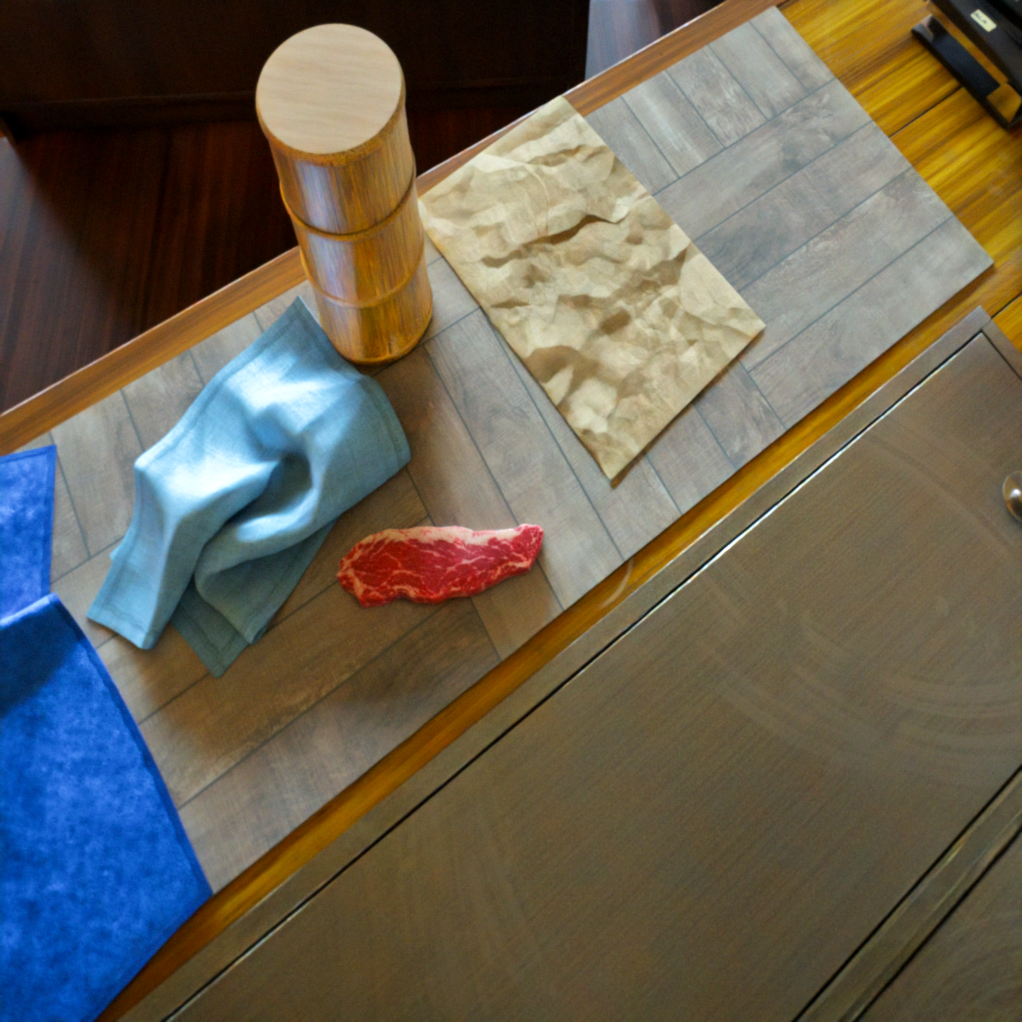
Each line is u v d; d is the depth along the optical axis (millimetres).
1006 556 632
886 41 855
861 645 598
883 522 638
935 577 622
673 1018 500
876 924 527
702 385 676
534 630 590
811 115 805
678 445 654
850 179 775
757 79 820
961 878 654
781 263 731
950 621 609
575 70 2033
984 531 640
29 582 581
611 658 585
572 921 518
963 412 681
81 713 548
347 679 569
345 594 592
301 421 605
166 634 574
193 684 562
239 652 571
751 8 863
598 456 645
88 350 1790
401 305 632
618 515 628
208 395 647
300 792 539
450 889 521
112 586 583
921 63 845
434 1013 495
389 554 596
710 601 605
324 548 605
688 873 533
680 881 530
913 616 609
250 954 501
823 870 538
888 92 826
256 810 533
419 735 559
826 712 578
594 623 596
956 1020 628
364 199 539
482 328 687
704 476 645
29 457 618
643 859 534
